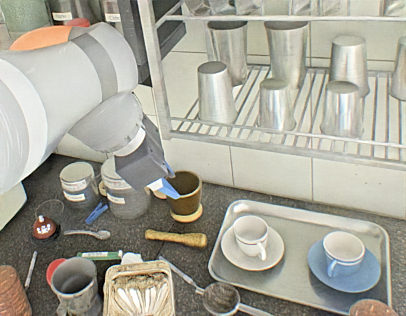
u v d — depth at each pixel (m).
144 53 0.901
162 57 0.967
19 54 0.462
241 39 0.905
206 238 1.054
